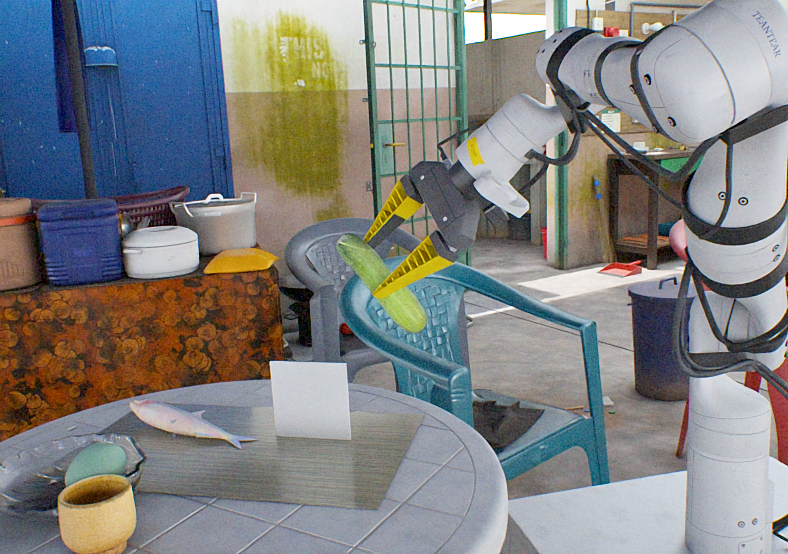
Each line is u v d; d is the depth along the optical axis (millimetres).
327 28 4379
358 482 975
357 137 4586
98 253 2349
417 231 4919
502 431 1793
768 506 918
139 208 2750
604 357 3619
